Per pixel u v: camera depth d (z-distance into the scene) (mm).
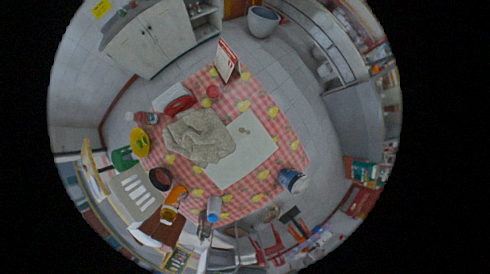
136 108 1118
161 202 444
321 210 735
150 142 333
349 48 348
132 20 354
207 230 178
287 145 333
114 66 716
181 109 347
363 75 315
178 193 253
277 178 308
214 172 318
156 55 866
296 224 562
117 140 1027
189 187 305
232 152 312
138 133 330
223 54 278
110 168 588
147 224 404
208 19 1152
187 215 274
